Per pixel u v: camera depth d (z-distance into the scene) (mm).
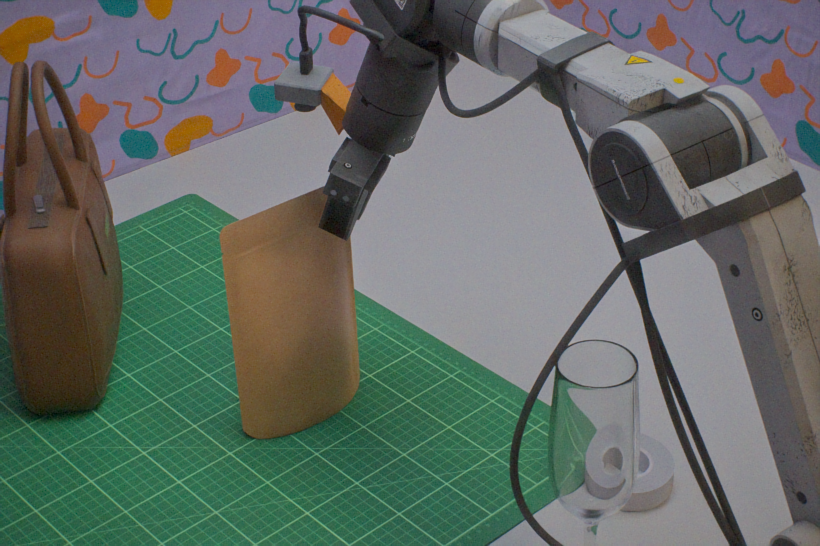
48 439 1227
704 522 1118
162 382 1288
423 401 1252
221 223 1514
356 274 1428
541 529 940
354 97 1096
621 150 854
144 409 1257
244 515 1140
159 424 1239
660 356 875
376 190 1565
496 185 1565
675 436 1205
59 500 1162
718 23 1603
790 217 834
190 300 1396
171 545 1114
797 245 834
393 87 1067
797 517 866
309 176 1597
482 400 1250
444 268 1431
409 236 1484
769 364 841
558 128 1670
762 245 822
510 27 955
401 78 1061
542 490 1151
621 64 902
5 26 1457
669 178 837
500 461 1182
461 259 1444
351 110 1101
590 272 1416
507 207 1525
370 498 1151
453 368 1290
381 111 1082
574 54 914
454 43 996
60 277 1180
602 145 869
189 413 1250
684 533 1109
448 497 1148
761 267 824
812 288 839
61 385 1226
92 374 1231
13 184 1200
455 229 1492
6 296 1189
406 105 1077
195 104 1639
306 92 1104
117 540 1121
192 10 1586
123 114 1585
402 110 1080
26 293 1183
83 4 1501
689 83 881
